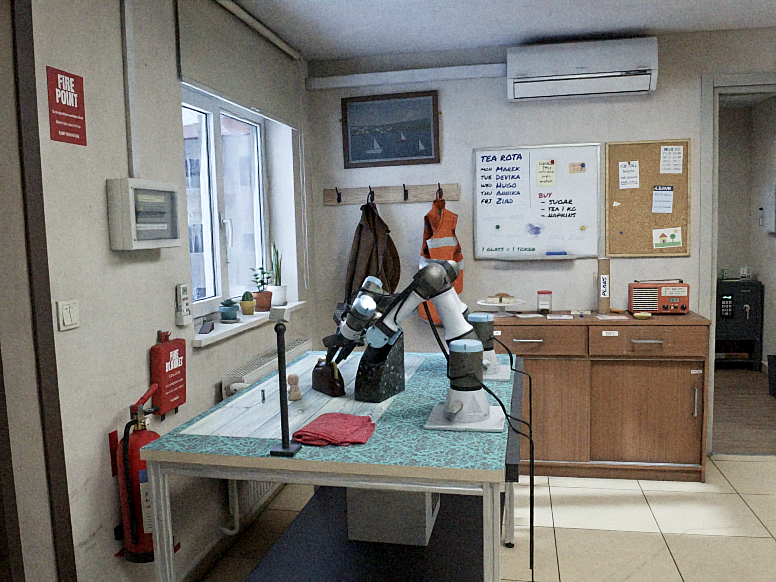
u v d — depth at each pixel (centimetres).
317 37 332.4
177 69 233.8
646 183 347.7
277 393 207.3
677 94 341.2
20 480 169.6
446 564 209.2
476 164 365.7
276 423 174.8
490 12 300.3
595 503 302.6
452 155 369.4
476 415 167.3
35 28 163.0
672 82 341.1
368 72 374.4
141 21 210.8
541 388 333.1
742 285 545.9
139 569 206.7
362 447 153.9
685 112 341.3
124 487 187.4
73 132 177.7
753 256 569.9
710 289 346.6
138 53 209.2
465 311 230.7
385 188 377.5
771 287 529.0
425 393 202.3
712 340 350.7
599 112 350.4
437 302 181.0
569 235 359.1
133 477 186.2
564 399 331.2
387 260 374.0
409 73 363.4
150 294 216.0
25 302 163.4
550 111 355.7
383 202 378.6
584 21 316.5
